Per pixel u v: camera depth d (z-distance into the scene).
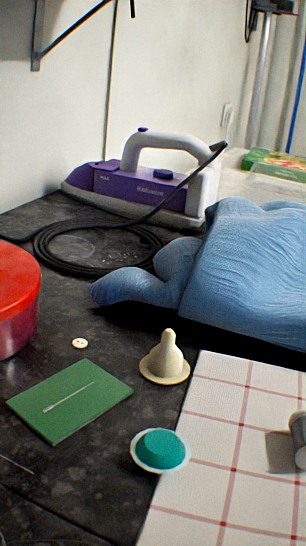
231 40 1.508
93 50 0.809
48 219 0.722
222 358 0.450
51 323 0.476
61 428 0.347
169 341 0.408
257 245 0.467
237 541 0.275
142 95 1.046
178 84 1.213
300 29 2.011
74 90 0.801
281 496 0.309
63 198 0.815
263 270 0.467
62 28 0.705
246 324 0.451
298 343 0.453
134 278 0.493
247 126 1.849
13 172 0.725
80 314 0.496
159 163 1.261
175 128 1.289
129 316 0.503
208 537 0.277
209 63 1.379
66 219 0.729
